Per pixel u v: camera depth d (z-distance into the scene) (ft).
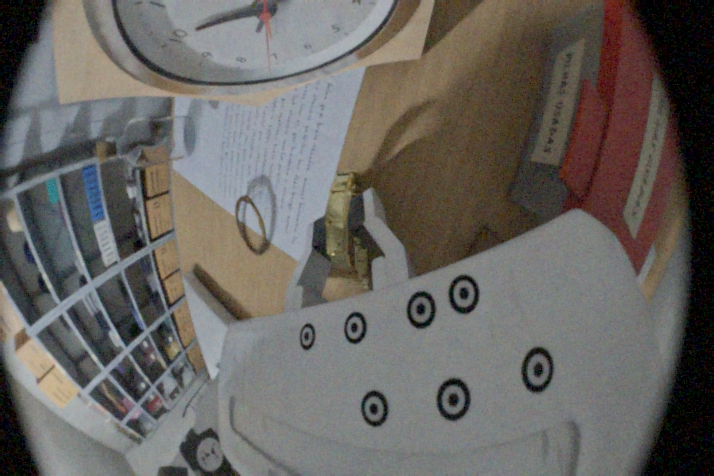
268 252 0.509
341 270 0.275
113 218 3.241
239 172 0.452
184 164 0.527
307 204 0.418
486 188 0.285
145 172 3.549
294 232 0.455
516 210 0.271
